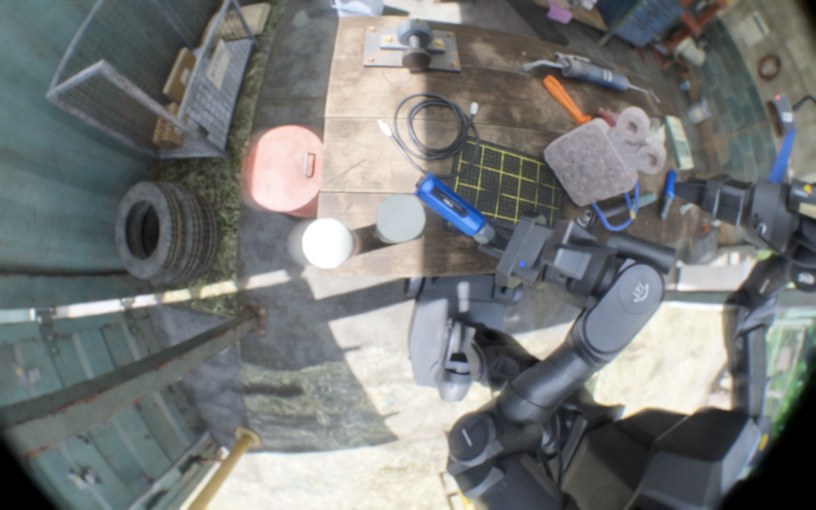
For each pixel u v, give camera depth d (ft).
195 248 3.446
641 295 0.553
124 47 2.874
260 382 3.779
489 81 2.007
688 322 4.239
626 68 5.963
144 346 3.177
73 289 1.900
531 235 1.102
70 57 1.542
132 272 2.757
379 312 4.213
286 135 3.254
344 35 2.036
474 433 0.698
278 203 3.078
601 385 3.919
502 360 1.983
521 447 0.639
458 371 3.044
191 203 3.588
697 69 5.407
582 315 0.753
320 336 4.064
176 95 4.236
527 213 1.179
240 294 4.118
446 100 1.882
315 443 3.531
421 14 5.617
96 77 2.384
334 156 1.803
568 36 5.926
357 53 1.997
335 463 3.423
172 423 2.603
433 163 1.828
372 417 3.762
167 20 3.592
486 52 2.080
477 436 0.677
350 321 4.154
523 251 1.098
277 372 3.860
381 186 1.776
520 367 1.673
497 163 1.842
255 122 4.807
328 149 1.811
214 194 4.482
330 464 3.407
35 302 1.031
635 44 5.825
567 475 0.604
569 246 0.598
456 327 3.262
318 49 5.235
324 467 3.373
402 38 1.833
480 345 2.358
